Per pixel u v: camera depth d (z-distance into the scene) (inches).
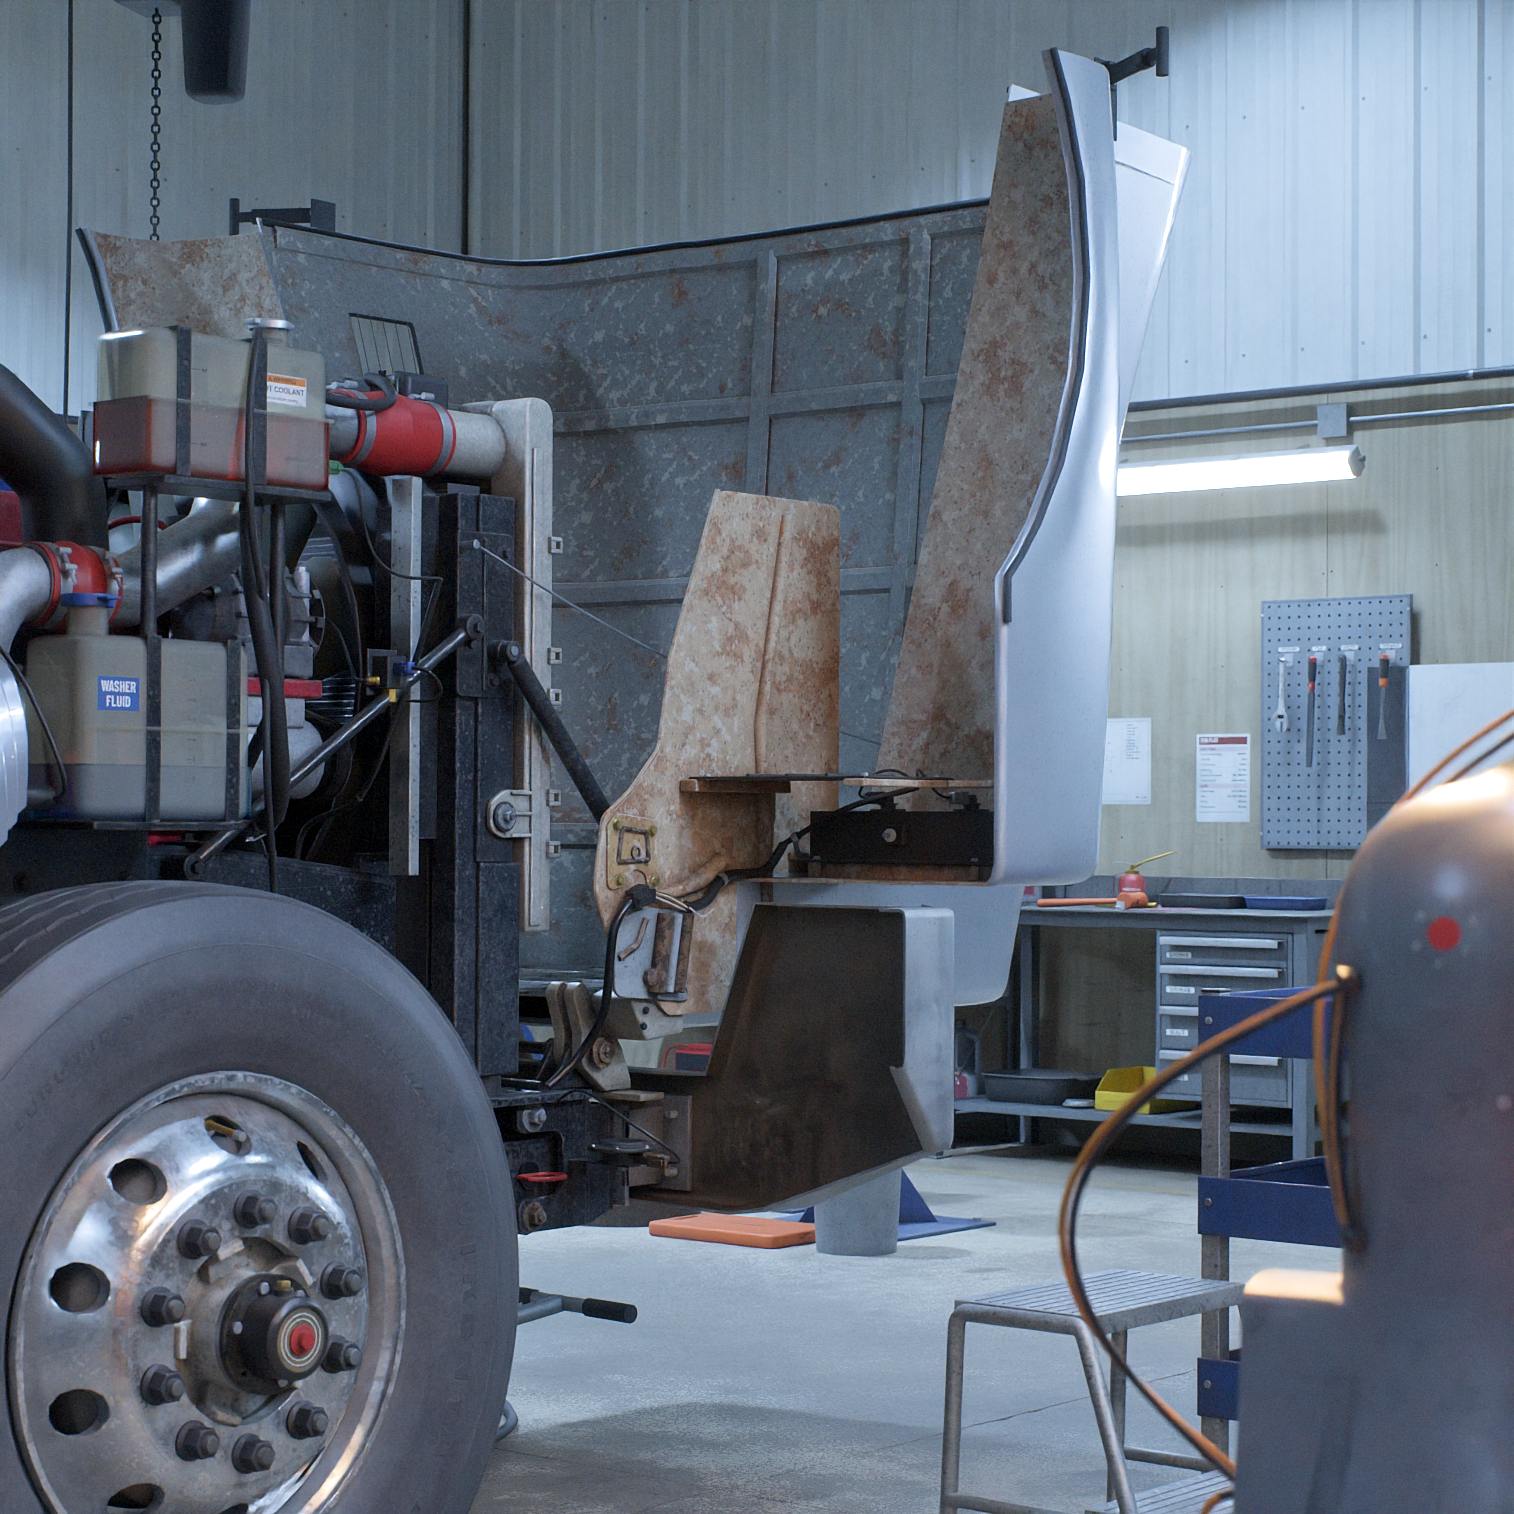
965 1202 368.22
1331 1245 180.55
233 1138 144.24
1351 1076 69.25
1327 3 413.24
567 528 266.82
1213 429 422.27
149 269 257.08
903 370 247.39
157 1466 139.64
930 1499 206.34
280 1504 149.14
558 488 267.65
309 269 256.13
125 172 459.83
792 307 255.76
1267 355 418.01
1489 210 397.77
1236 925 388.31
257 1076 146.39
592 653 264.00
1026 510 205.32
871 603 247.39
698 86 483.16
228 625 179.68
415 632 185.96
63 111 451.75
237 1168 143.43
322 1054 149.17
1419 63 404.31
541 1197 192.62
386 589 187.93
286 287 253.52
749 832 201.75
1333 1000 72.08
